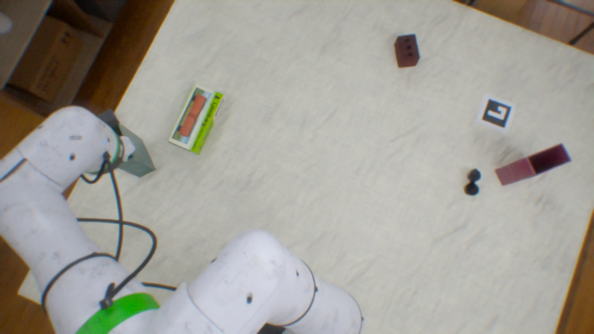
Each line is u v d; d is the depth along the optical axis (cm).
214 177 120.6
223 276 53.0
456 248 117.1
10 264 201.4
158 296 114.6
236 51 127.7
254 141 122.6
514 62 127.2
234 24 129.3
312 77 126.2
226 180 120.5
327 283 77.4
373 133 123.1
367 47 128.0
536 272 116.0
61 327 55.7
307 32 128.8
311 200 119.5
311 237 117.6
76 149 73.1
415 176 120.8
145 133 123.0
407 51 122.4
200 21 129.5
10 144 212.1
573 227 118.2
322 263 116.3
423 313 113.9
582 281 200.4
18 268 201.1
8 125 213.9
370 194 119.8
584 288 199.8
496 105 124.7
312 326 69.9
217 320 51.5
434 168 121.2
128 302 56.5
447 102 124.8
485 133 123.1
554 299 114.7
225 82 125.9
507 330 113.2
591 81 126.1
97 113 215.2
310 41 128.3
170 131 123.1
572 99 125.1
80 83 207.3
